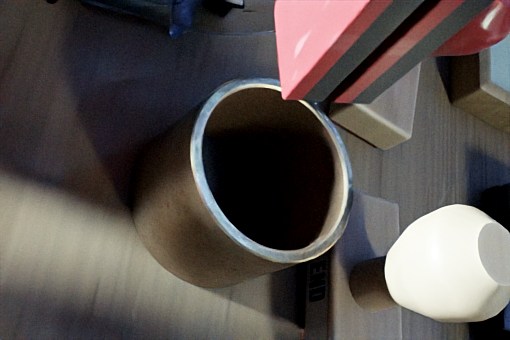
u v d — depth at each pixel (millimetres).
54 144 184
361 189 241
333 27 98
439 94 283
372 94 119
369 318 201
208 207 159
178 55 216
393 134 237
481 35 209
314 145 194
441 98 283
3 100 180
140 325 181
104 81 198
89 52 199
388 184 250
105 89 198
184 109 211
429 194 260
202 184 160
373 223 214
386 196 247
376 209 217
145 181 182
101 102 196
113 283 180
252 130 205
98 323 175
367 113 230
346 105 230
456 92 283
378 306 196
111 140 194
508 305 242
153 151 184
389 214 219
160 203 175
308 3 109
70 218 180
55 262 174
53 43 193
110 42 204
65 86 191
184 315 189
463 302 164
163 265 188
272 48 239
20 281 168
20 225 172
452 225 168
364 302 198
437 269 165
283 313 207
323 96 119
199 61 220
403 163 258
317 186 196
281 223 207
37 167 179
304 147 197
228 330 195
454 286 164
